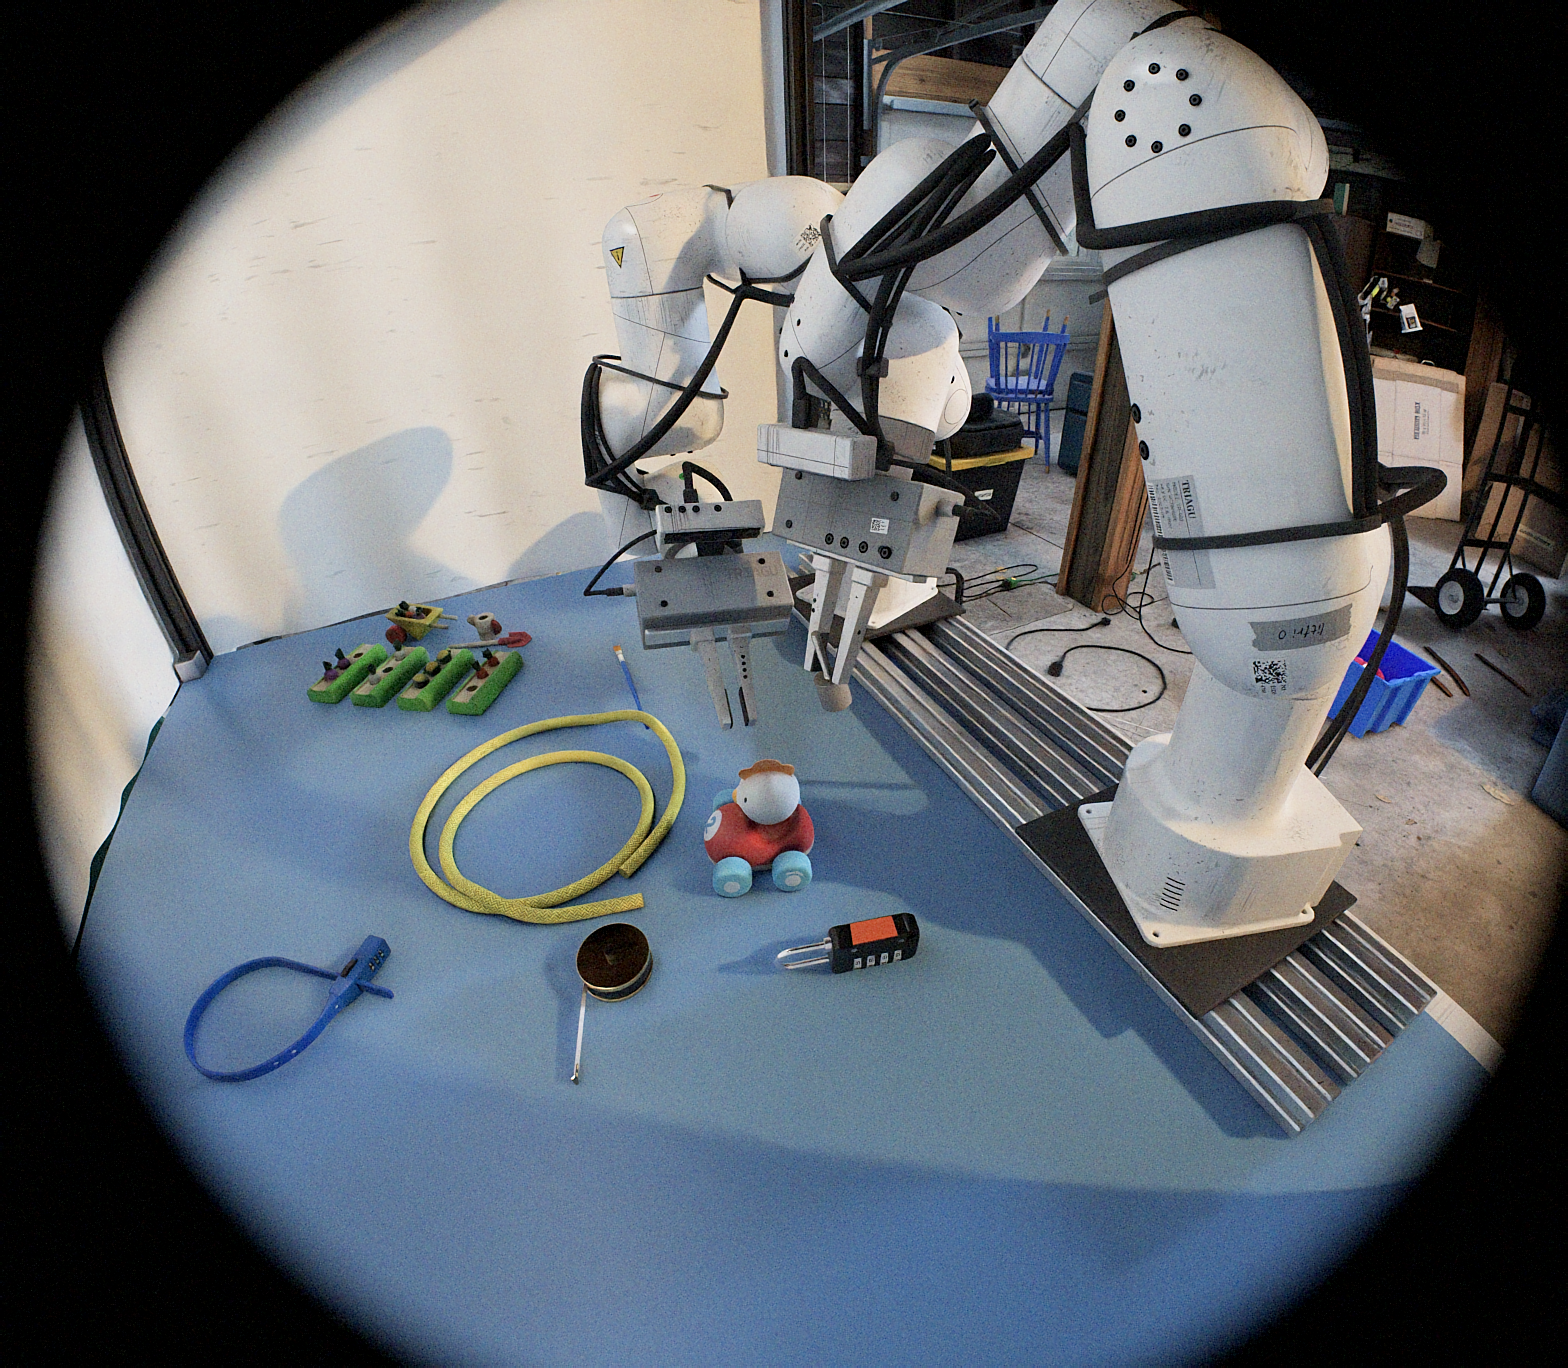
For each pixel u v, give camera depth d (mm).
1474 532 3510
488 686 727
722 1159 362
